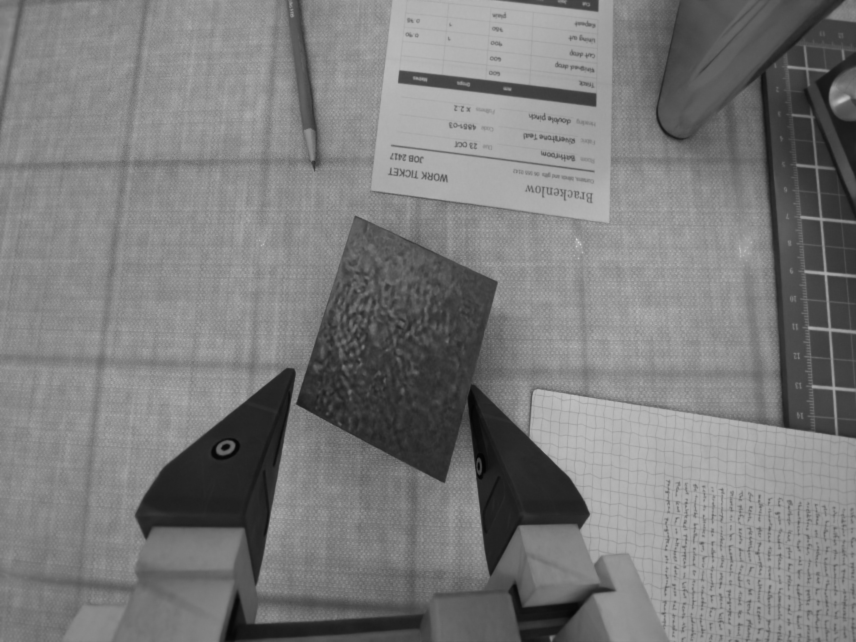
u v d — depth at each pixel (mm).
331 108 199
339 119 198
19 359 188
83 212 197
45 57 211
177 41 208
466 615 75
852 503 158
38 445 182
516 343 178
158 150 200
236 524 81
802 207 177
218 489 84
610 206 185
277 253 189
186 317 187
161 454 179
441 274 137
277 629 84
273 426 107
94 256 194
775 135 183
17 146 205
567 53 196
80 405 184
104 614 76
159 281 190
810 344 169
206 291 188
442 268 137
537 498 103
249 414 109
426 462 129
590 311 179
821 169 179
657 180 186
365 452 175
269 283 187
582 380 175
